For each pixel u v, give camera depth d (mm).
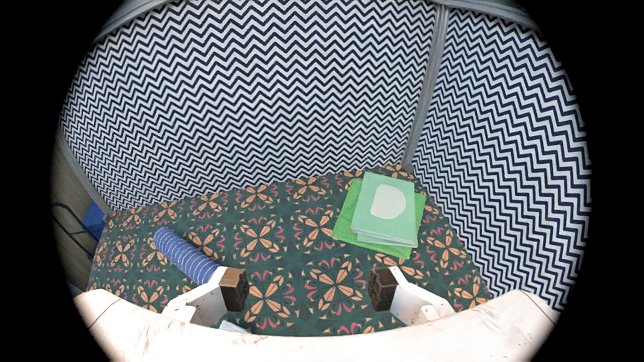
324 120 571
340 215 594
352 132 623
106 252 437
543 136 230
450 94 473
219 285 78
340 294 437
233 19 320
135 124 401
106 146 396
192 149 520
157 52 305
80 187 956
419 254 505
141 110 384
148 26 248
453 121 491
